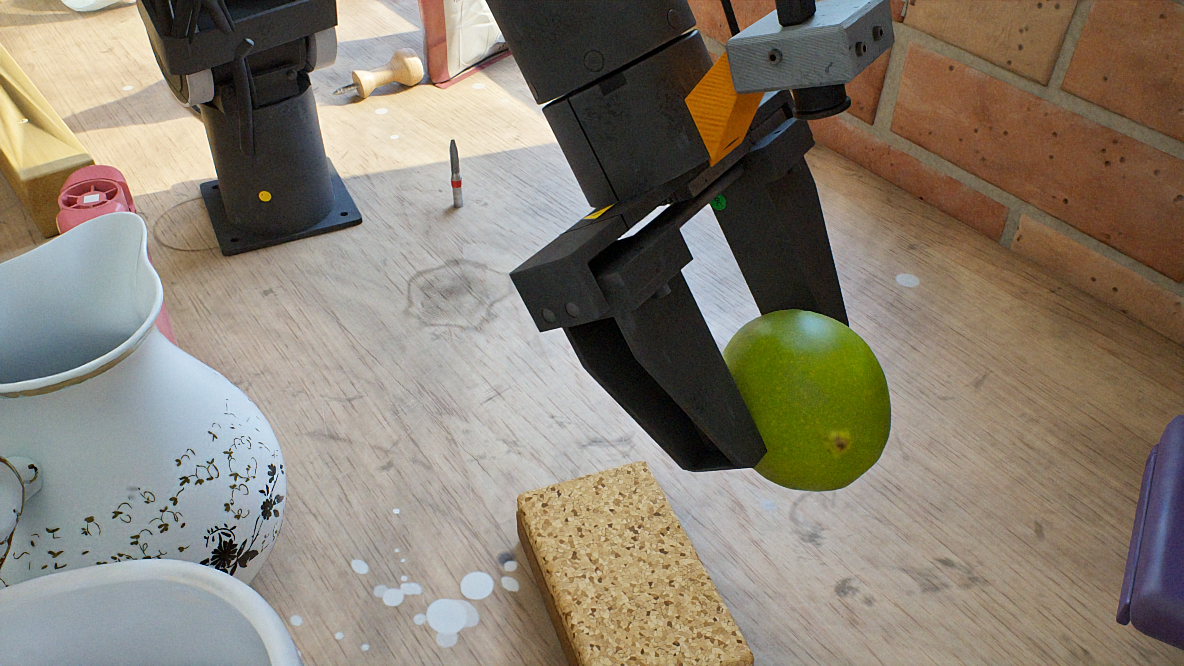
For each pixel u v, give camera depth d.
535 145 0.731
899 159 0.686
